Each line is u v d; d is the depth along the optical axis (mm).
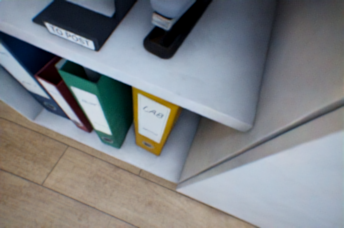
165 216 530
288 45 183
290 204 225
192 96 188
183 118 595
